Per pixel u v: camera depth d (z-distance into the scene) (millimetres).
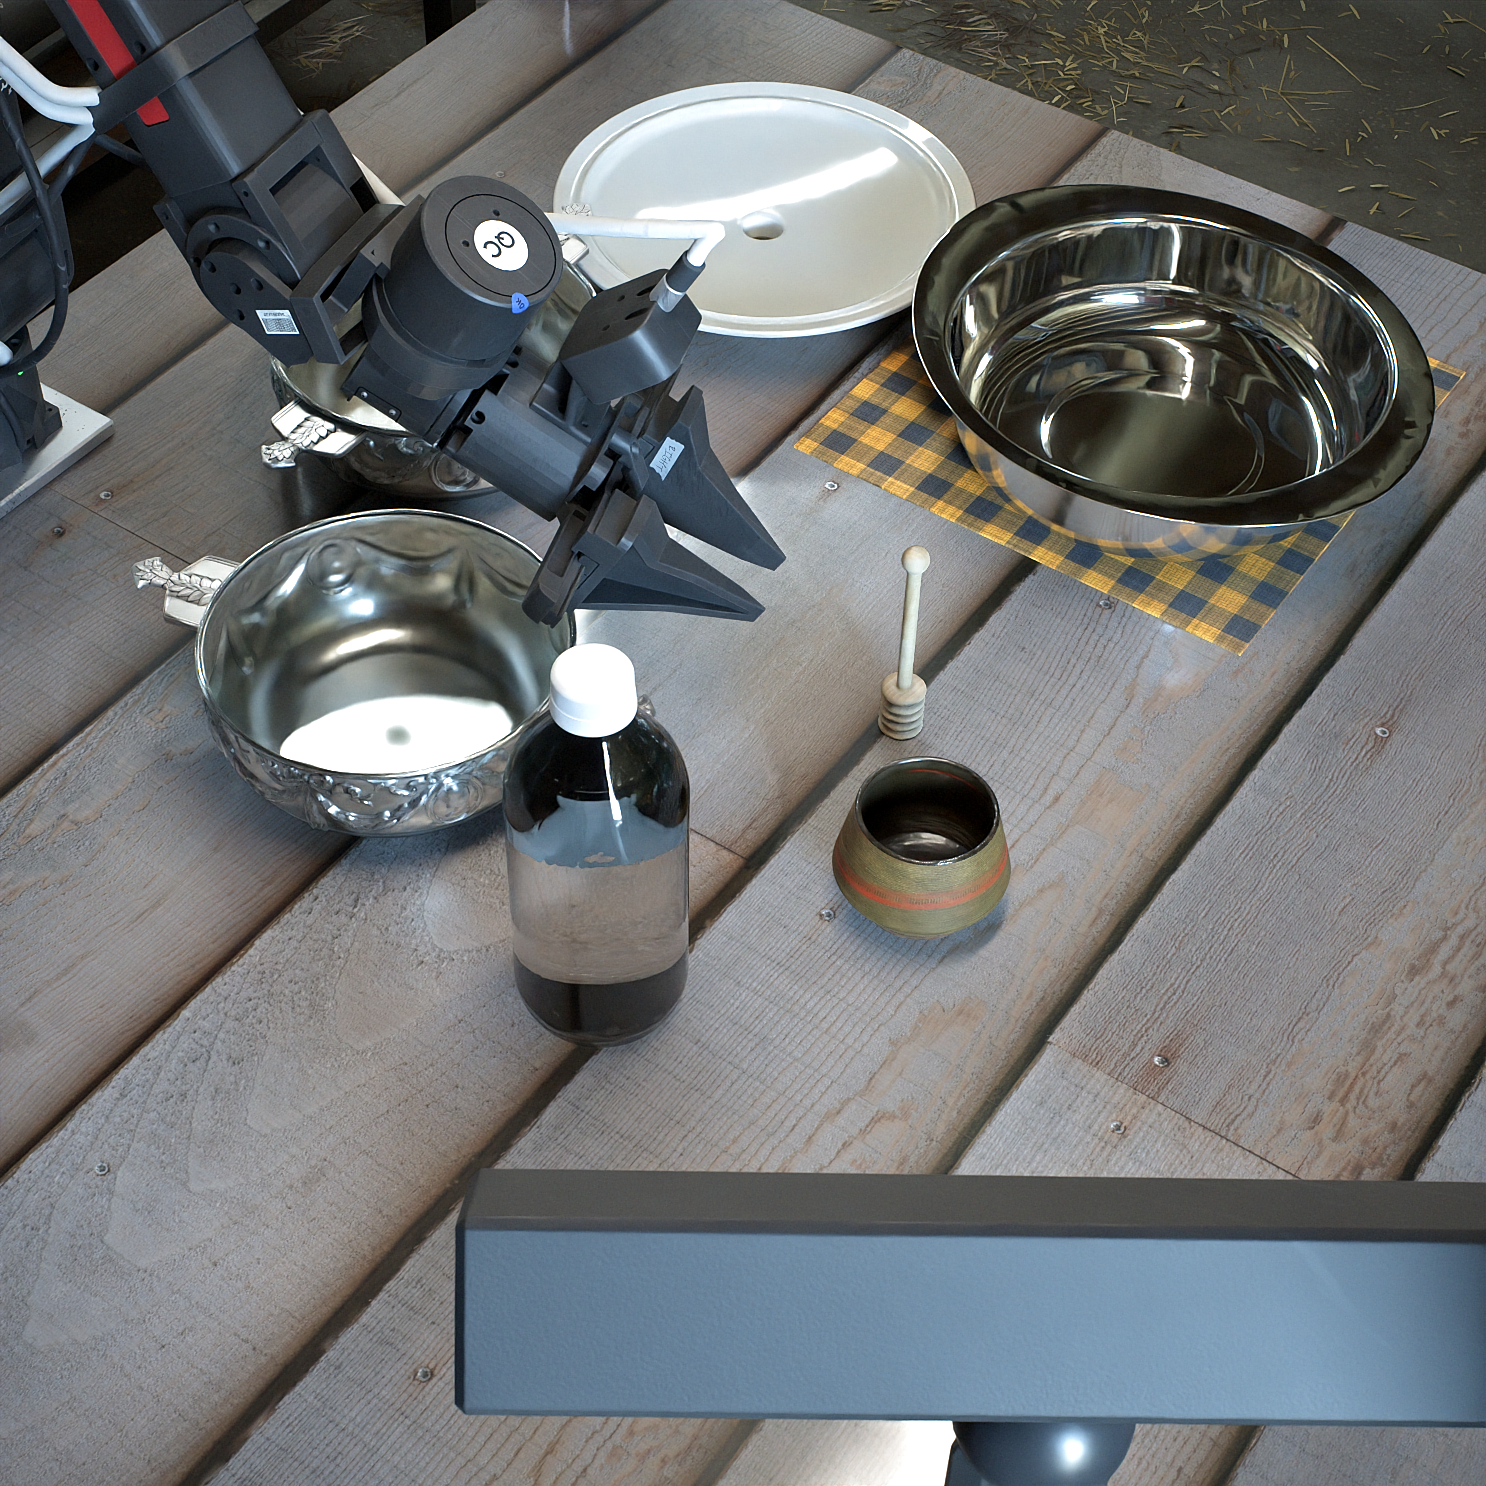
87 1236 993
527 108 1511
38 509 1270
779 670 1205
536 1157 1021
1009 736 1179
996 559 1259
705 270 1352
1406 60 2847
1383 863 1132
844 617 1230
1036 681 1203
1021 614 1233
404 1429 941
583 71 1538
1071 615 1234
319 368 1325
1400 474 1206
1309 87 2807
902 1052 1059
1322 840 1141
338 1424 942
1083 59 2833
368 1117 1032
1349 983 1087
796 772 1162
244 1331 966
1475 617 1238
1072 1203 360
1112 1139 1032
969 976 1086
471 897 1110
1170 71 2823
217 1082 1042
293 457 1204
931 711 1189
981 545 1265
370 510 1178
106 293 1386
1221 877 1125
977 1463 381
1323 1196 366
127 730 1171
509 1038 1060
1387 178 2695
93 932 1093
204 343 1359
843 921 1105
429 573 1202
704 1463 934
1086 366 1356
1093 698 1197
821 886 1117
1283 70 2829
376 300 1055
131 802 1142
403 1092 1041
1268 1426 948
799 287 1342
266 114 1057
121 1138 1023
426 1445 937
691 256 1020
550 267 1043
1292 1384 352
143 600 1228
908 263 1351
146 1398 947
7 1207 1001
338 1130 1028
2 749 1162
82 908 1101
